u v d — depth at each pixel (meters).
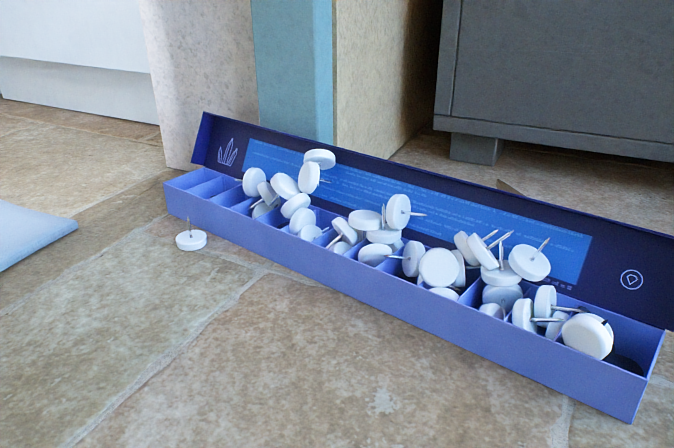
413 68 0.725
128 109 0.852
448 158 0.706
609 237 0.357
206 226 0.530
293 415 0.326
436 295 0.374
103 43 0.726
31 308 0.423
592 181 0.635
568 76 0.573
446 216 0.424
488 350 0.363
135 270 0.471
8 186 0.636
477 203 0.410
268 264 0.480
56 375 0.357
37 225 0.525
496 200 0.402
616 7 0.526
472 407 0.330
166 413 0.328
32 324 0.406
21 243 0.493
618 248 0.354
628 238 0.351
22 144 0.769
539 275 0.360
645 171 0.661
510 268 0.378
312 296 0.435
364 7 0.544
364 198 0.468
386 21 0.604
